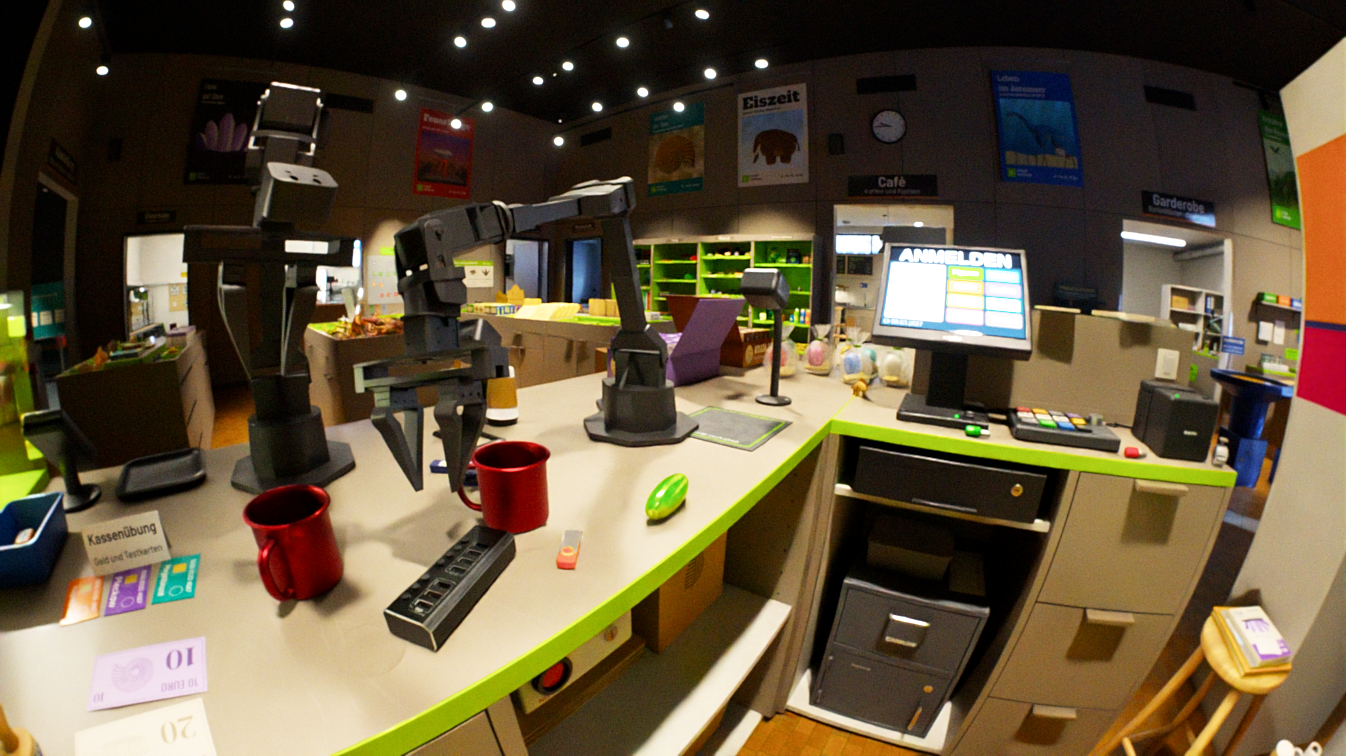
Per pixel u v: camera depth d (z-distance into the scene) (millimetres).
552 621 307
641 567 392
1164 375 634
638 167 7292
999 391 929
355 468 538
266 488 403
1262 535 418
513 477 423
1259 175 1687
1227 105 1806
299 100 231
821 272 5655
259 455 429
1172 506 444
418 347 329
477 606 312
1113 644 490
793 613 920
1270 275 1799
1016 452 663
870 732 869
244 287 218
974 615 746
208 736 96
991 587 987
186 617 175
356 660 219
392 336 2676
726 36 4893
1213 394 2637
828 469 901
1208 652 267
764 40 4912
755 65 5663
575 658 339
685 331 1091
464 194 6858
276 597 226
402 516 435
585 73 6042
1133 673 438
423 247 329
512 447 497
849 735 904
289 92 222
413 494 492
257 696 149
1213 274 4164
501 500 424
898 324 894
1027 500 648
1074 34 2861
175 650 138
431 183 6313
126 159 2260
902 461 803
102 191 2046
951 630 778
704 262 6370
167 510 292
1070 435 625
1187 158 2464
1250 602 366
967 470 723
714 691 673
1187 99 2237
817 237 5408
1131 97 2806
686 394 1088
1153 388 564
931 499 769
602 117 6998
